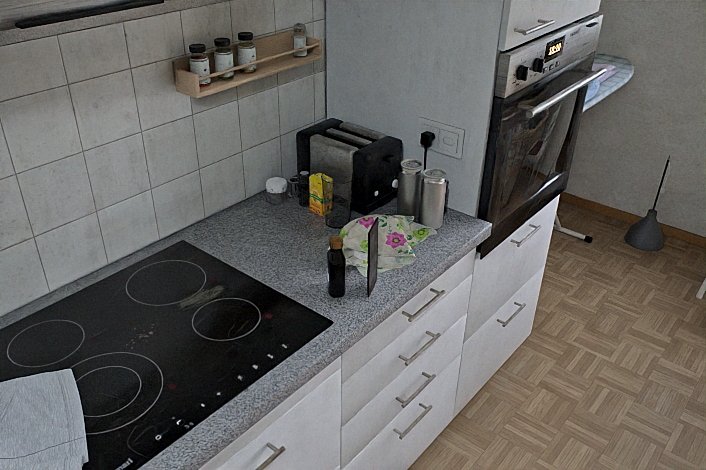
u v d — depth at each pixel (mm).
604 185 3603
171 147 1589
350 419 1593
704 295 3023
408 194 1728
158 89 1501
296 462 1450
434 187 1656
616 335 2765
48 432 1110
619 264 3236
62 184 1394
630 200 3542
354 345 1471
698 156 3225
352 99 1913
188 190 1680
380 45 1768
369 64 1819
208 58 1565
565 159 2128
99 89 1384
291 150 1944
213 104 1645
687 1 2982
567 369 2580
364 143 1768
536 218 2162
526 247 2186
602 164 3561
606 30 3262
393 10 1696
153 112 1512
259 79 1740
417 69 1723
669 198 3402
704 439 2286
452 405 2157
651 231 3329
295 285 1505
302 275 1541
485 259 1926
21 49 1230
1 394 1177
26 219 1358
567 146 2098
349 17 1797
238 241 1666
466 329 2008
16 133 1278
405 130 1833
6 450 1069
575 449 2238
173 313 1402
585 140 3568
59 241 1437
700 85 3090
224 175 1762
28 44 1237
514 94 1634
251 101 1745
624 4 3159
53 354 1284
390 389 1714
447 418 2163
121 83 1420
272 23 1706
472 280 1903
